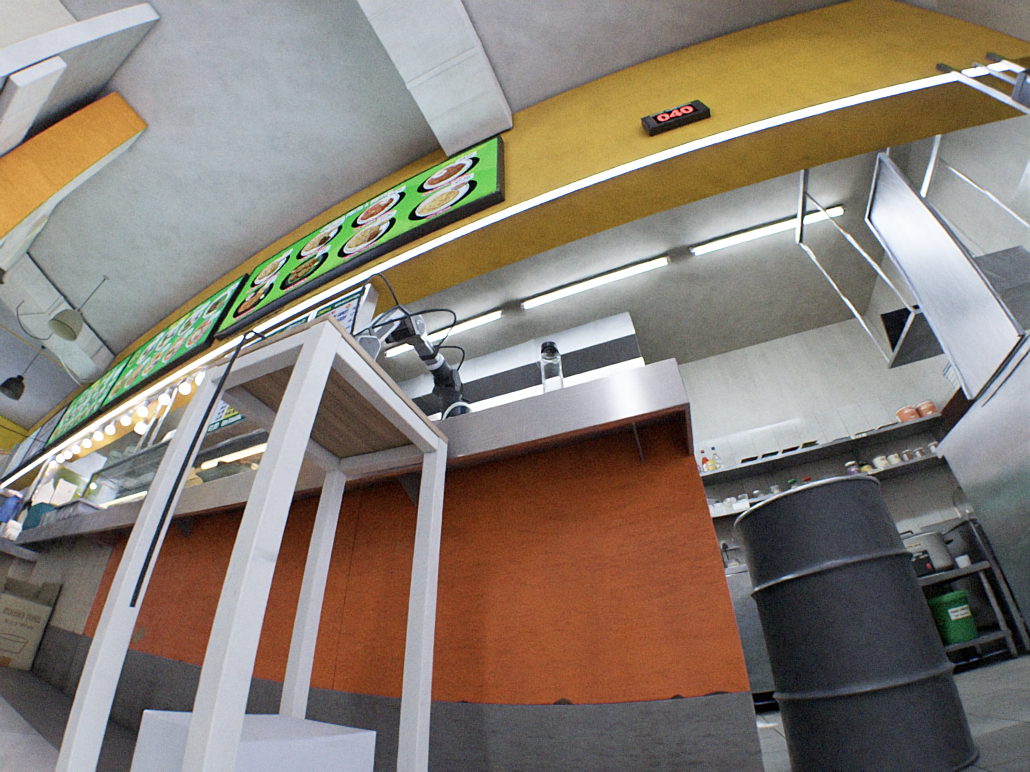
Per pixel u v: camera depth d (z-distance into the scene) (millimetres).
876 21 1598
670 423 906
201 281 3775
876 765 611
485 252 2054
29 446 4890
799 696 809
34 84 1289
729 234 2803
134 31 1819
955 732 581
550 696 695
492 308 3436
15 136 1529
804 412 3209
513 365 3656
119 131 2267
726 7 2029
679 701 603
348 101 2557
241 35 2117
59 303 3680
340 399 716
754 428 3343
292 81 2405
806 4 1934
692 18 2108
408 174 2814
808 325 3528
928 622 738
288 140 2746
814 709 767
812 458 2916
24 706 916
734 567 2271
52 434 4179
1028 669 1094
